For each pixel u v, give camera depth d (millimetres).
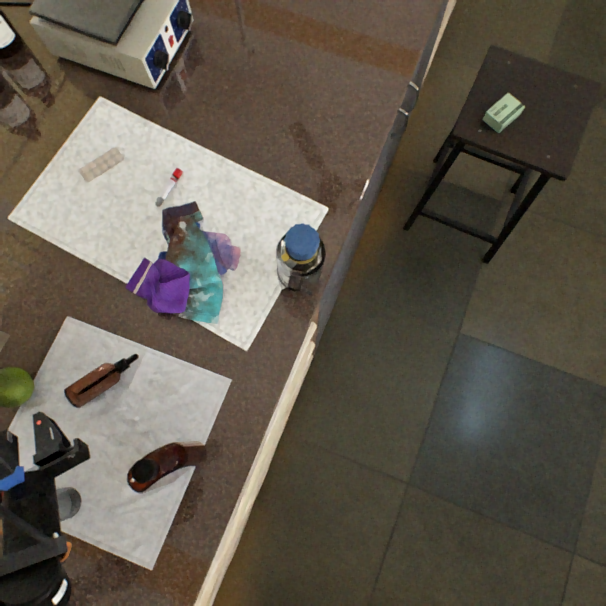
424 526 1638
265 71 1047
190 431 855
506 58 1379
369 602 1582
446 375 1767
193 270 912
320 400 1752
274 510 1660
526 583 1588
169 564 801
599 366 1766
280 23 1079
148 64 972
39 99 1039
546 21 2164
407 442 1709
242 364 884
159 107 1028
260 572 1611
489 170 1978
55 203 970
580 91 1346
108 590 793
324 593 1592
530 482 1668
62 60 1064
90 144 1003
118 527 816
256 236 944
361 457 1699
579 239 1894
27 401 873
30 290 928
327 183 976
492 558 1609
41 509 541
